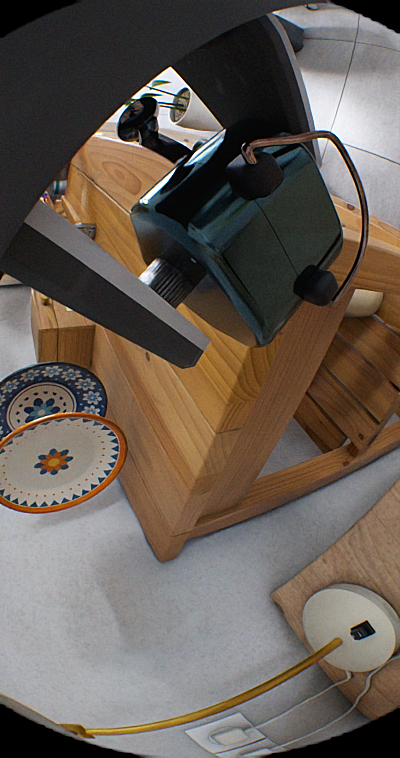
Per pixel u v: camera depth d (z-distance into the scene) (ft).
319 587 1.145
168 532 1.313
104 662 1.009
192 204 0.198
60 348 1.841
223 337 0.867
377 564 0.918
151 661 1.075
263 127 0.205
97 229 1.742
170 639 1.192
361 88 2.706
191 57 0.171
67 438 1.252
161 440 1.249
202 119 4.582
